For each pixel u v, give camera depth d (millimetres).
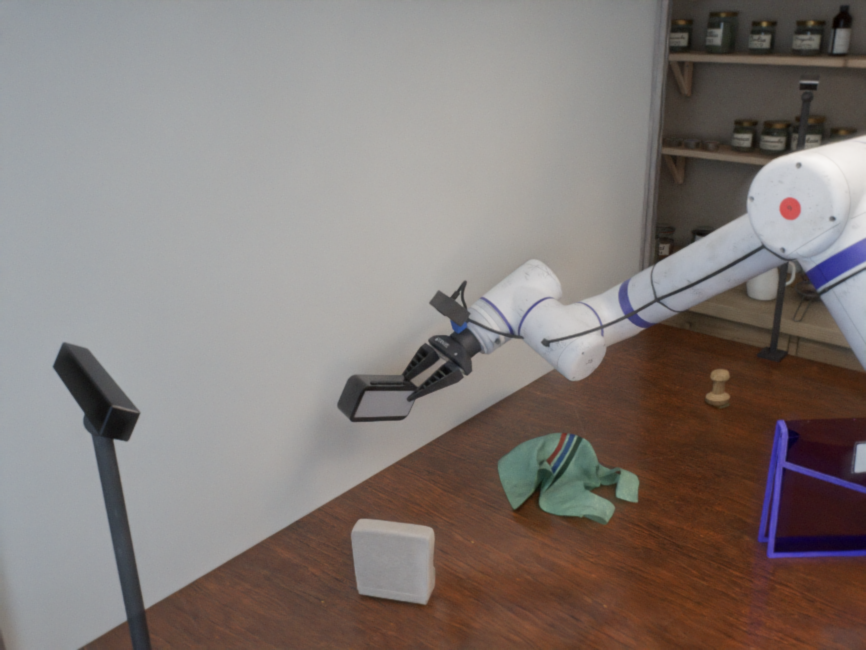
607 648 1270
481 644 1284
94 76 1114
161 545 1370
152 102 1184
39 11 1043
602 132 2125
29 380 1140
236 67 1275
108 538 1290
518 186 1901
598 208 2195
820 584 1395
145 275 1237
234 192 1323
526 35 1799
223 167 1297
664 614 1336
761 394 2044
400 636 1304
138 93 1166
